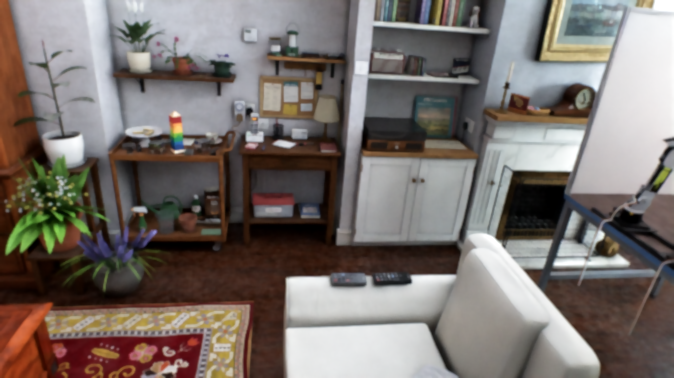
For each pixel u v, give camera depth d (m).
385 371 1.645
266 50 3.023
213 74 2.991
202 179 3.361
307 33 3.013
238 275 2.903
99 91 2.667
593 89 2.937
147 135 2.858
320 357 1.676
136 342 2.297
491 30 2.935
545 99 3.080
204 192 3.238
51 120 2.342
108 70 2.809
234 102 3.103
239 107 3.107
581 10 2.830
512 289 1.502
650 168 2.612
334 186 3.132
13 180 2.398
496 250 1.769
